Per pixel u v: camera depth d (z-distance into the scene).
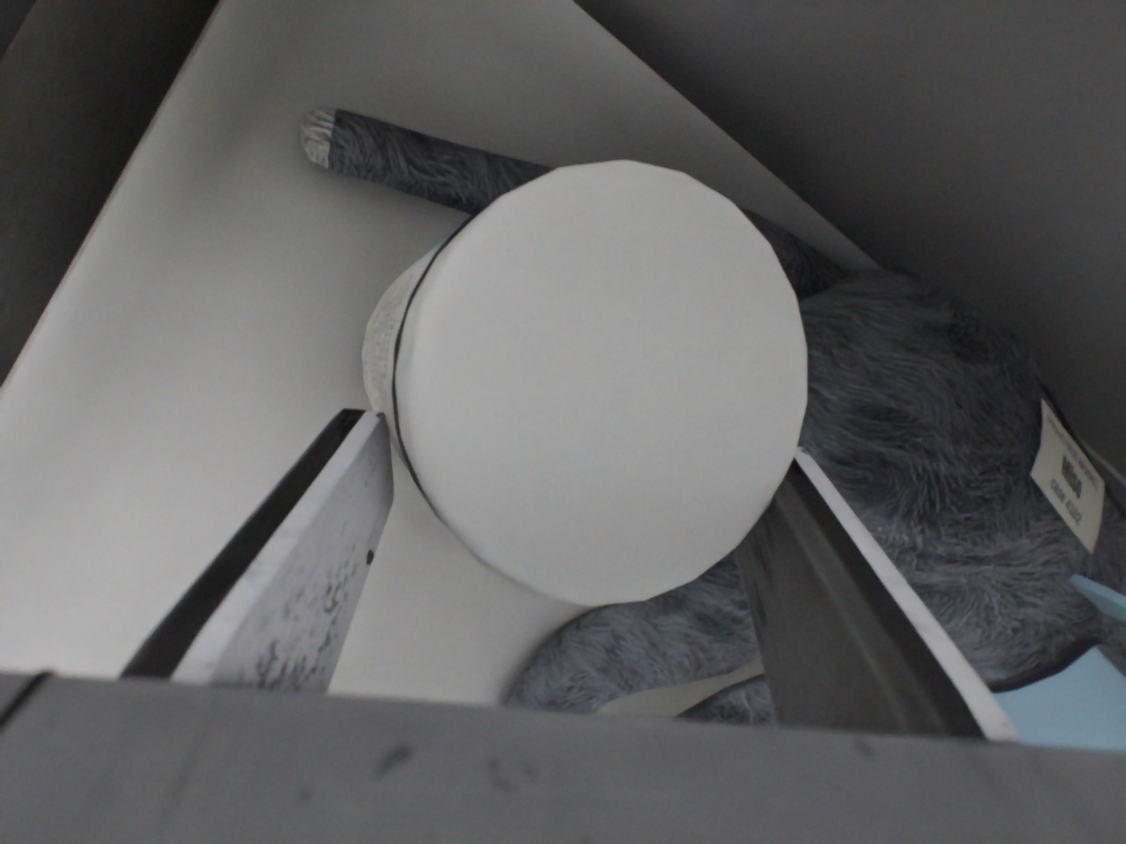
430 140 0.181
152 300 0.172
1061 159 0.187
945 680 0.057
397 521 0.211
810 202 0.271
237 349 0.186
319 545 0.074
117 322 0.165
